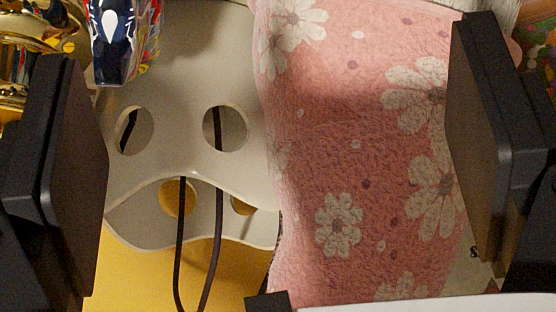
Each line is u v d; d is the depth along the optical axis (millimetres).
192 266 637
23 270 125
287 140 375
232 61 472
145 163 450
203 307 472
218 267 636
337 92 358
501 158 132
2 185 146
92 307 627
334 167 356
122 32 320
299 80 368
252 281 632
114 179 458
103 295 630
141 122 571
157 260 639
